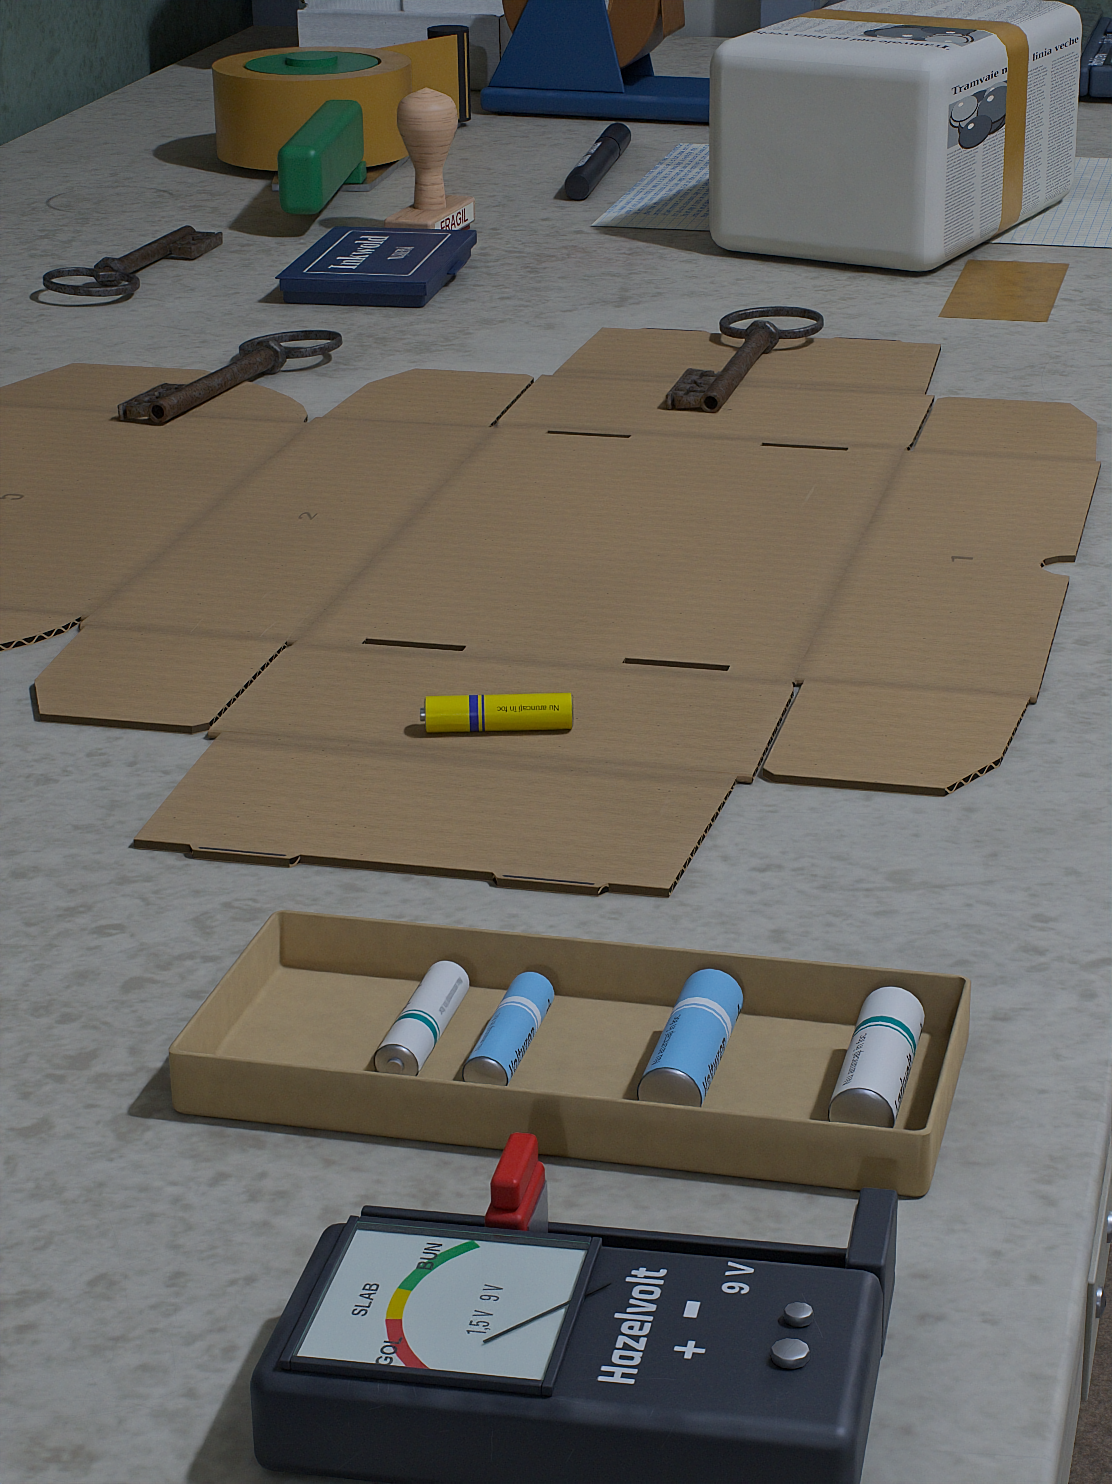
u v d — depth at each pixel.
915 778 0.829
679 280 1.378
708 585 0.979
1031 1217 0.621
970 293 1.346
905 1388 0.566
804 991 0.699
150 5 1.953
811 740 0.855
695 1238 0.602
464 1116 0.648
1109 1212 0.651
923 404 1.172
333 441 1.137
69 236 1.479
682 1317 0.550
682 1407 0.524
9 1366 0.577
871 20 1.428
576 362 1.237
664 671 0.908
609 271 1.396
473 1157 0.647
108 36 1.889
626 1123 0.639
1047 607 0.955
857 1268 0.567
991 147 1.400
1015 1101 0.667
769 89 1.375
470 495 1.072
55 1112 0.668
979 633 0.934
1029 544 1.013
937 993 0.691
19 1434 0.556
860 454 1.111
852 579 0.983
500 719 0.859
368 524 1.043
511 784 0.829
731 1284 0.559
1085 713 0.879
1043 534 1.022
